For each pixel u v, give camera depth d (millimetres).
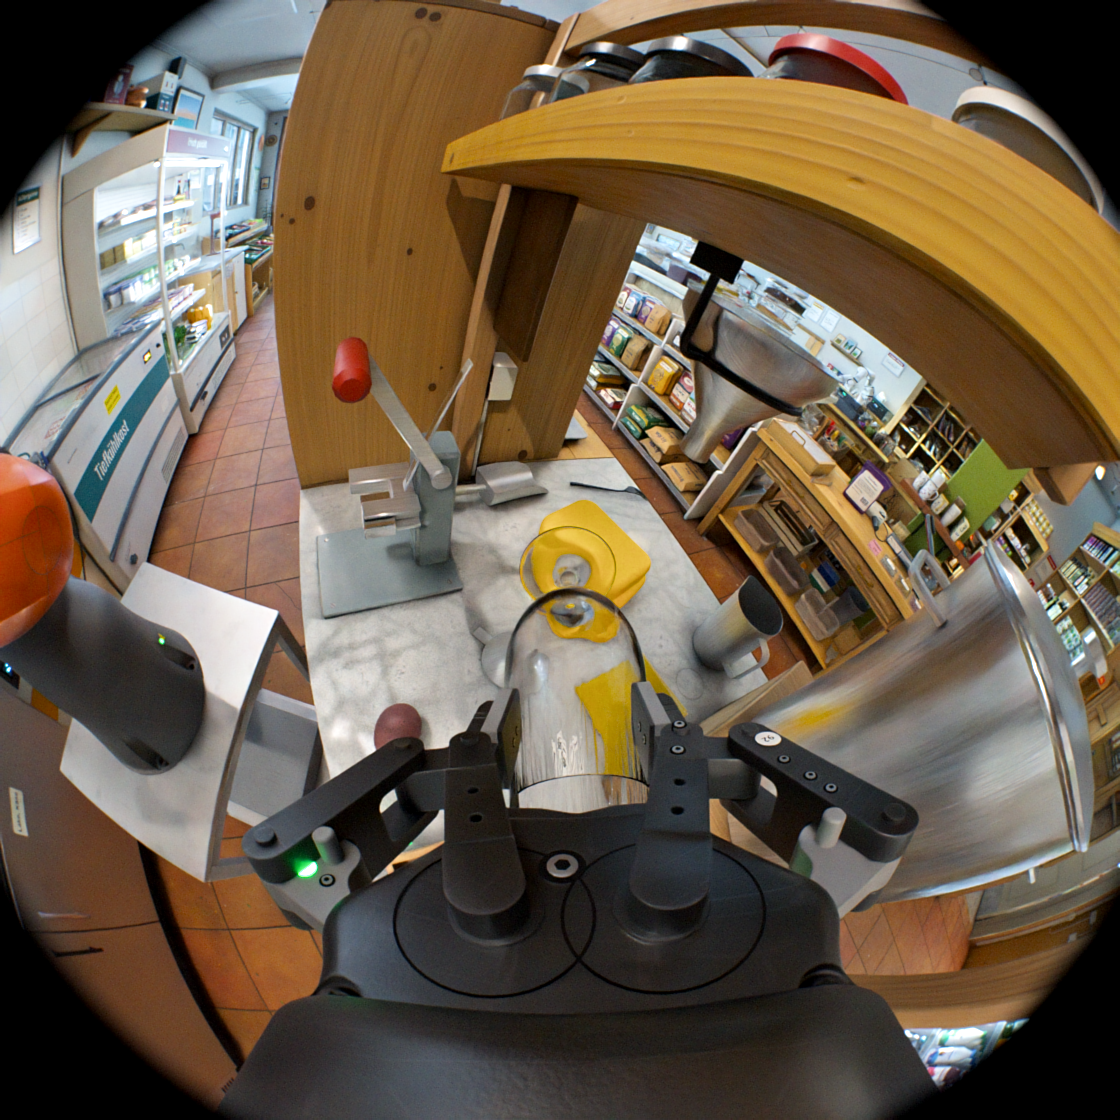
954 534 1361
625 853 52
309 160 220
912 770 144
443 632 559
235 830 701
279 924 561
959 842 91
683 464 2500
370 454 669
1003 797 74
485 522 724
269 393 2032
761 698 409
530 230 373
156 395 1061
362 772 75
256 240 2721
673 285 2472
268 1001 318
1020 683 89
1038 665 78
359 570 566
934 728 140
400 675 495
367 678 475
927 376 145
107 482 718
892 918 880
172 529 1218
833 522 1540
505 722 108
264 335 2541
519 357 459
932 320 60
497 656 531
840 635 1773
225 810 295
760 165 54
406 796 84
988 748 96
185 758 287
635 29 102
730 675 613
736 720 380
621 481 946
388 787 74
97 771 181
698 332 383
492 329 528
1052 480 53
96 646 174
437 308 505
